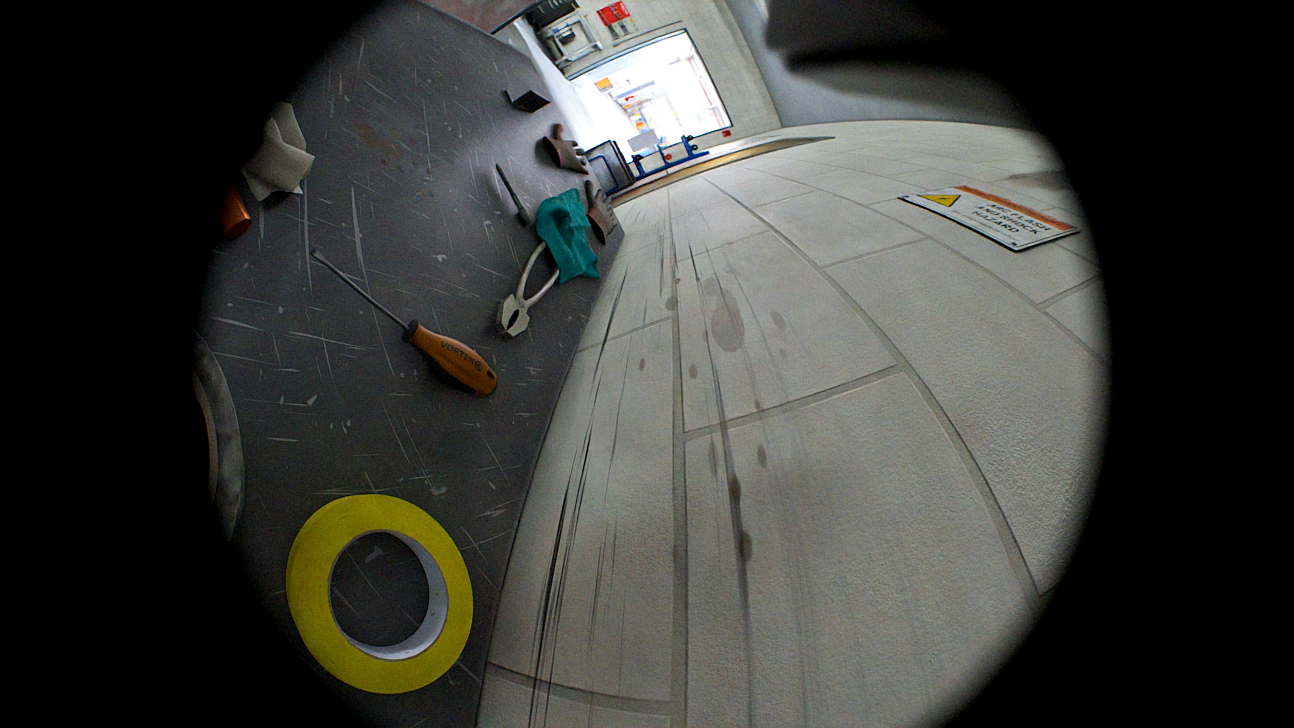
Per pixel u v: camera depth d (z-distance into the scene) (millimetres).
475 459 228
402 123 189
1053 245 161
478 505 213
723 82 4268
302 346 107
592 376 385
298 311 106
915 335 213
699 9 3215
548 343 389
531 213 426
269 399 81
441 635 113
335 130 116
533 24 3306
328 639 55
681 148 5253
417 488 167
